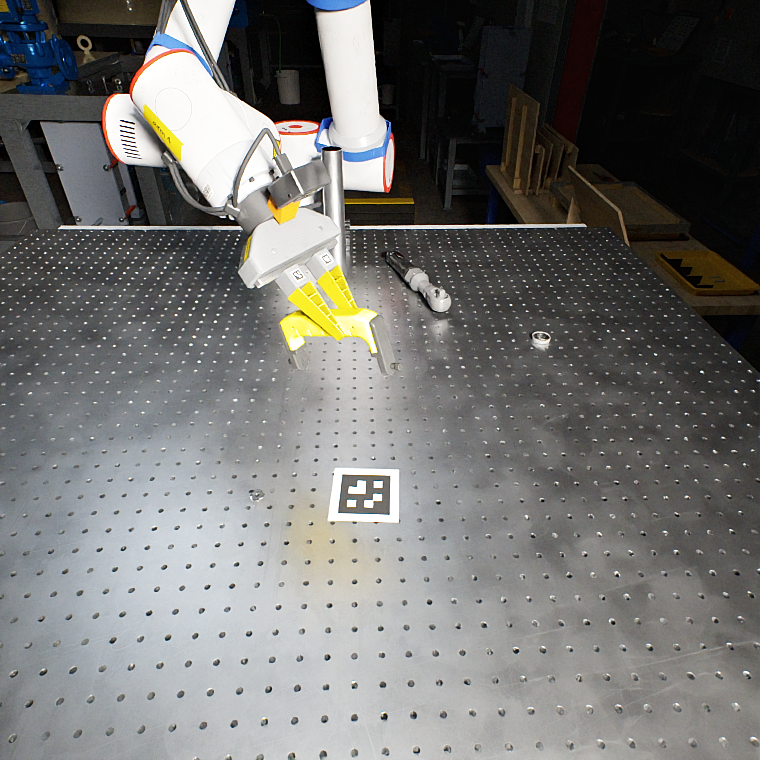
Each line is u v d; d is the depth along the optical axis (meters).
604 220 1.680
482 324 0.971
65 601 0.540
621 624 0.525
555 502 0.644
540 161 2.421
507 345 0.916
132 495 0.647
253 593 0.546
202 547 0.589
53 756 0.437
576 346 0.916
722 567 0.578
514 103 2.580
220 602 0.538
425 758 0.435
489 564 0.575
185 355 0.883
